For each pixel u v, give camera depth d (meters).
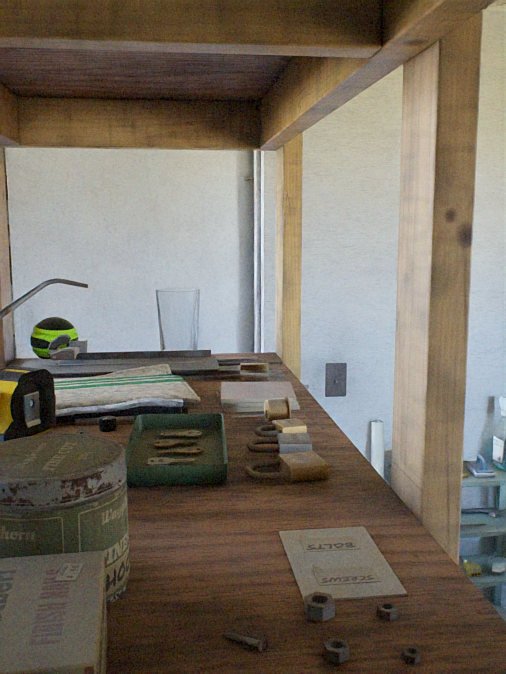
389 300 2.431
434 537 0.640
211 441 0.867
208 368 1.224
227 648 0.445
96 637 0.353
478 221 2.428
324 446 0.851
